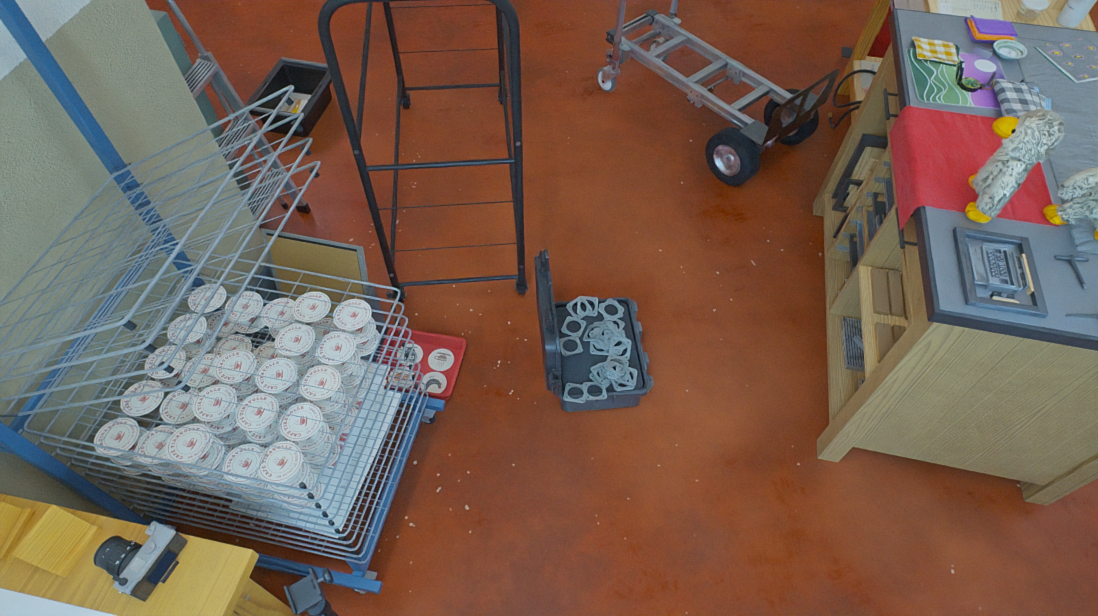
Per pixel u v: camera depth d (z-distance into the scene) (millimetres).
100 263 1686
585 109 3360
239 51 3574
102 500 1714
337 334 1674
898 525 2175
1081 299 1584
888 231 2120
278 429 1464
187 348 1782
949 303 1569
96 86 1580
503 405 2394
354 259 2255
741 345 2562
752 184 3072
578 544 2117
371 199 2150
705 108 3382
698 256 2816
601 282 2726
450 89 3430
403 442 2157
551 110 3350
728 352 2543
